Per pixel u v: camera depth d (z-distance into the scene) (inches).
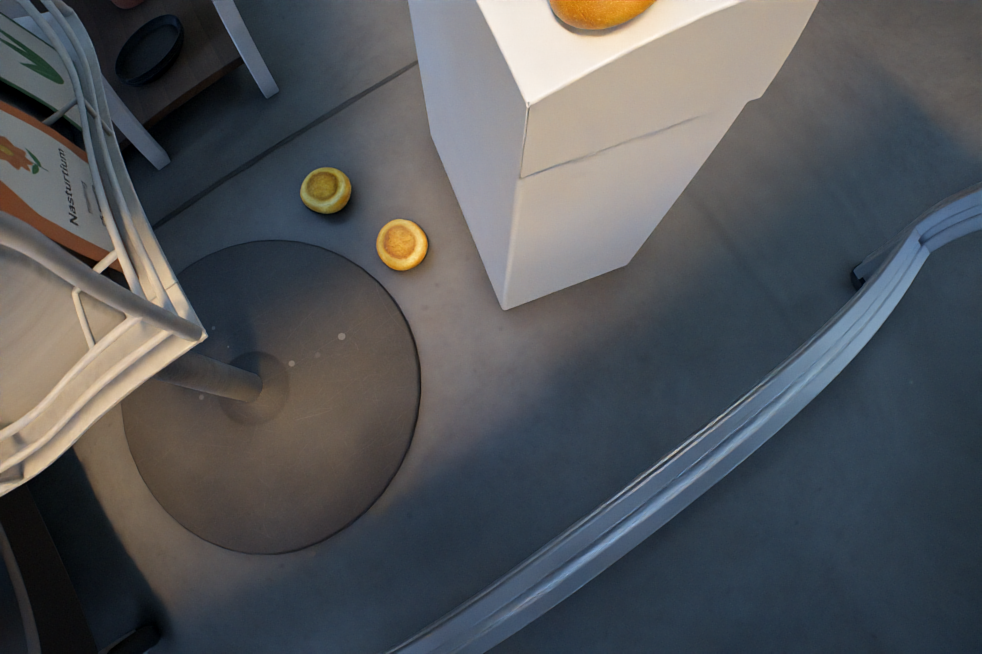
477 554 28.58
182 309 9.64
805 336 31.43
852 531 28.28
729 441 21.85
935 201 33.92
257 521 28.20
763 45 13.47
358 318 30.90
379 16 37.11
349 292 31.35
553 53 12.46
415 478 29.56
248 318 30.63
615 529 21.04
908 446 29.45
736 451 21.37
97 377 9.31
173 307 8.82
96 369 9.35
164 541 28.50
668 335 31.48
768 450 29.82
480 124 18.73
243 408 28.70
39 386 8.74
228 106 35.40
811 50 36.88
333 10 37.31
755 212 33.39
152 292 9.72
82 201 8.81
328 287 31.38
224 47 32.50
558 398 30.60
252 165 34.27
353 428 29.30
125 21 33.96
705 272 32.42
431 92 27.41
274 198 33.69
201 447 28.88
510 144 15.35
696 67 13.58
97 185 8.31
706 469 21.25
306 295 31.15
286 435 28.95
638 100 14.17
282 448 28.82
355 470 28.88
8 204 6.30
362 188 33.84
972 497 28.61
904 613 26.96
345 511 28.48
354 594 28.05
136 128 29.87
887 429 29.85
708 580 28.08
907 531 28.05
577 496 29.30
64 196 8.06
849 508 28.71
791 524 28.71
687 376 30.89
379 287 31.57
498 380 30.86
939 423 29.75
